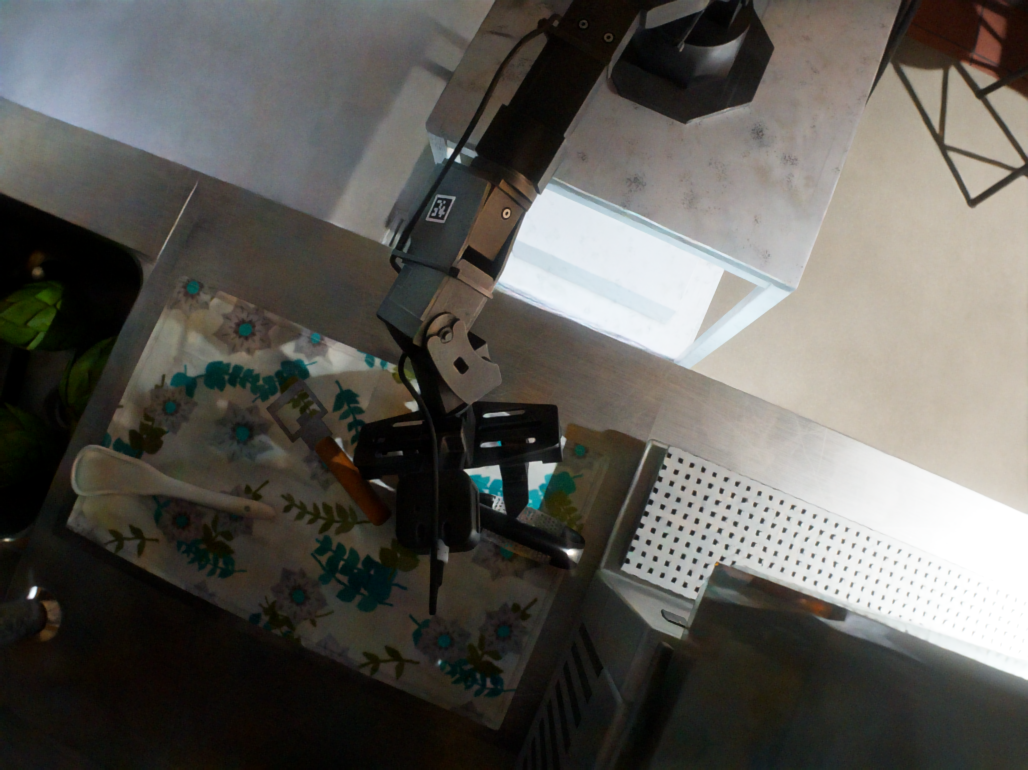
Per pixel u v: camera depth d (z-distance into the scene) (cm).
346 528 59.3
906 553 53.7
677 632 34.7
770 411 61.4
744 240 75.8
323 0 168.5
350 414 60.7
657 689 30.8
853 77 79.0
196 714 57.0
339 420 60.6
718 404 61.4
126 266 78.2
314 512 59.4
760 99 78.3
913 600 53.2
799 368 155.7
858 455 60.8
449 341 41.8
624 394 61.5
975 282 159.2
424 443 45.1
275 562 58.8
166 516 59.2
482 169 40.9
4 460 69.0
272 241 63.2
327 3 168.4
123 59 166.0
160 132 162.9
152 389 60.9
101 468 58.4
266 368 61.2
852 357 156.2
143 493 58.4
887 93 166.3
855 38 79.8
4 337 70.6
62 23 167.8
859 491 60.4
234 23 167.5
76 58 166.1
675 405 61.4
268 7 168.2
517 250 131.4
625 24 40.6
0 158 64.4
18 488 74.3
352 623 58.1
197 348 61.4
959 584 53.4
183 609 58.3
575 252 125.5
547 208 126.6
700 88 77.5
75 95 164.5
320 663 57.8
